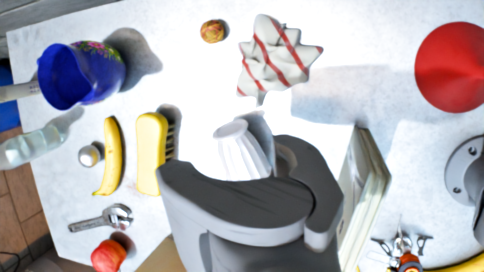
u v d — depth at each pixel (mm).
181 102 475
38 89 457
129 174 546
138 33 462
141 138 455
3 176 1423
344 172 388
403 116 389
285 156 207
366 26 371
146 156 462
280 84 395
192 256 180
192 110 474
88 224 607
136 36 465
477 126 361
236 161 398
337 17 378
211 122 470
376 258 457
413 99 379
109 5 462
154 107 491
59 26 502
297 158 182
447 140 379
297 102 425
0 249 1379
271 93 432
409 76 372
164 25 447
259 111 444
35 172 630
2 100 392
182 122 484
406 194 416
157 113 454
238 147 394
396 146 402
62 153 584
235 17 415
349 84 398
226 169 414
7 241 1425
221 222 139
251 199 151
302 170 169
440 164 390
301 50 382
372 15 365
